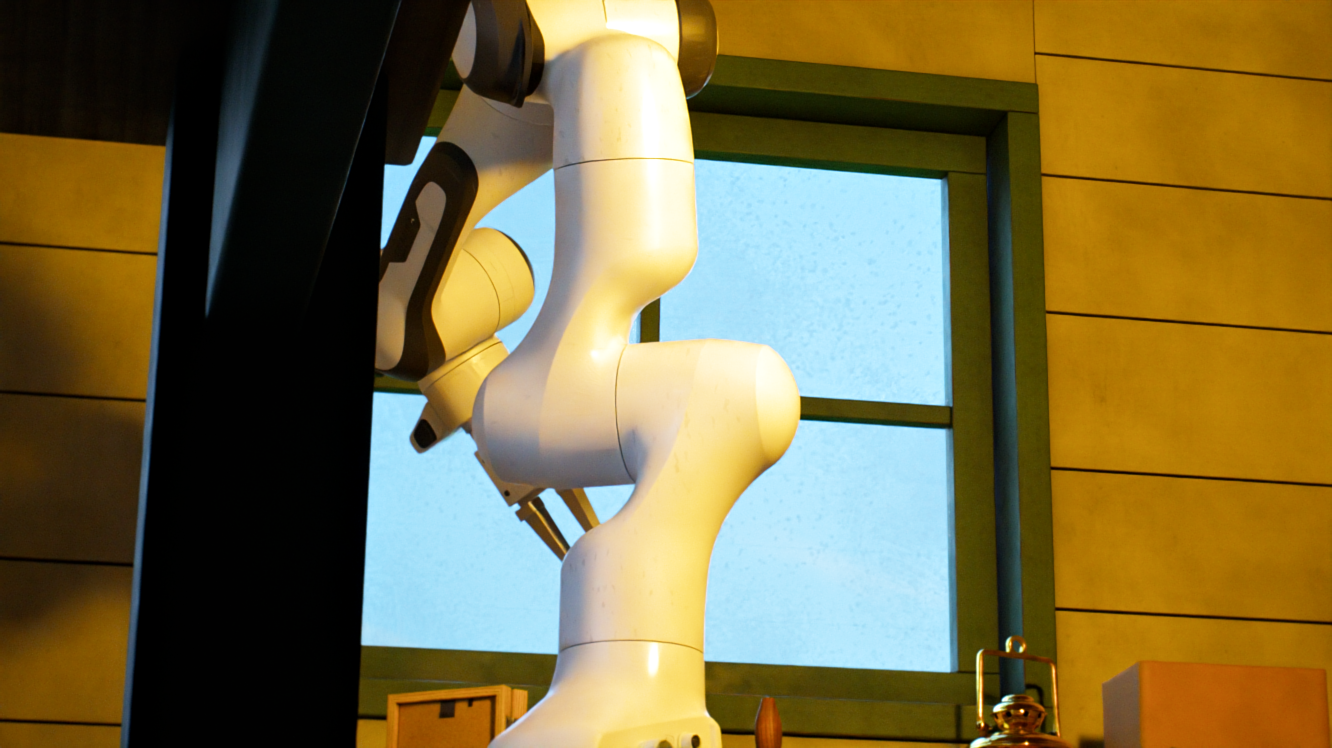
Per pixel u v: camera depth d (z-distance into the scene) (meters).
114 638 3.297
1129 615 3.584
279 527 0.715
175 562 0.706
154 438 0.716
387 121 0.796
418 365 2.795
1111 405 3.671
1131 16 3.865
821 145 3.771
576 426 2.412
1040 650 3.529
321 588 0.712
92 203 3.458
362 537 0.719
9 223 3.427
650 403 2.401
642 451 2.398
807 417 3.658
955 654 3.594
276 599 0.709
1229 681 3.302
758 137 3.754
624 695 2.301
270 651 0.704
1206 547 3.637
